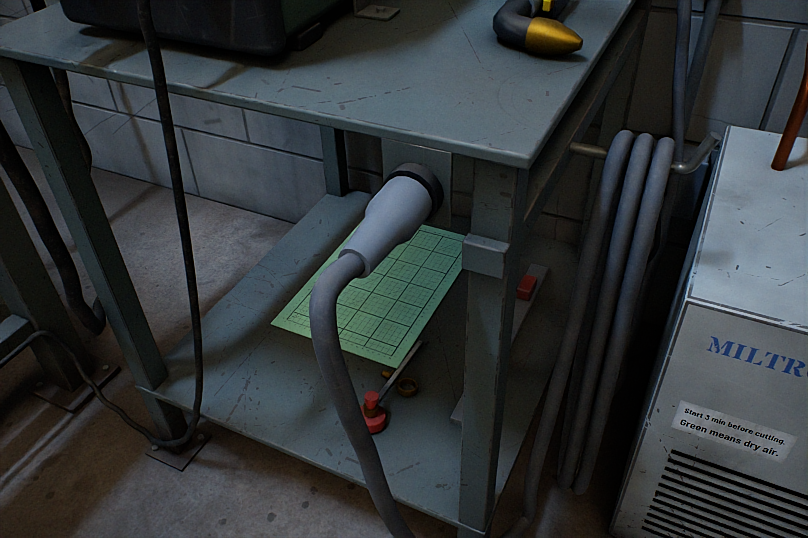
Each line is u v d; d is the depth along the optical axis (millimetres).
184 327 1382
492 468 764
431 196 518
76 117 1784
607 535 1009
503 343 626
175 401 1014
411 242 1291
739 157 875
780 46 948
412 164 520
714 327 680
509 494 1066
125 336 958
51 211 1726
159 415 1074
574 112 711
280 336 1112
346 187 1431
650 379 1059
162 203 1737
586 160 1190
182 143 1654
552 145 660
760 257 719
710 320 677
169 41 663
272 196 1622
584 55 603
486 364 644
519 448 930
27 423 1206
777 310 657
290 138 1480
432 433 954
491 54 612
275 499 1073
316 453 935
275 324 1131
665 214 1044
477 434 718
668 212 1042
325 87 570
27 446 1168
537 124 508
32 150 1975
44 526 1051
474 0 724
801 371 665
